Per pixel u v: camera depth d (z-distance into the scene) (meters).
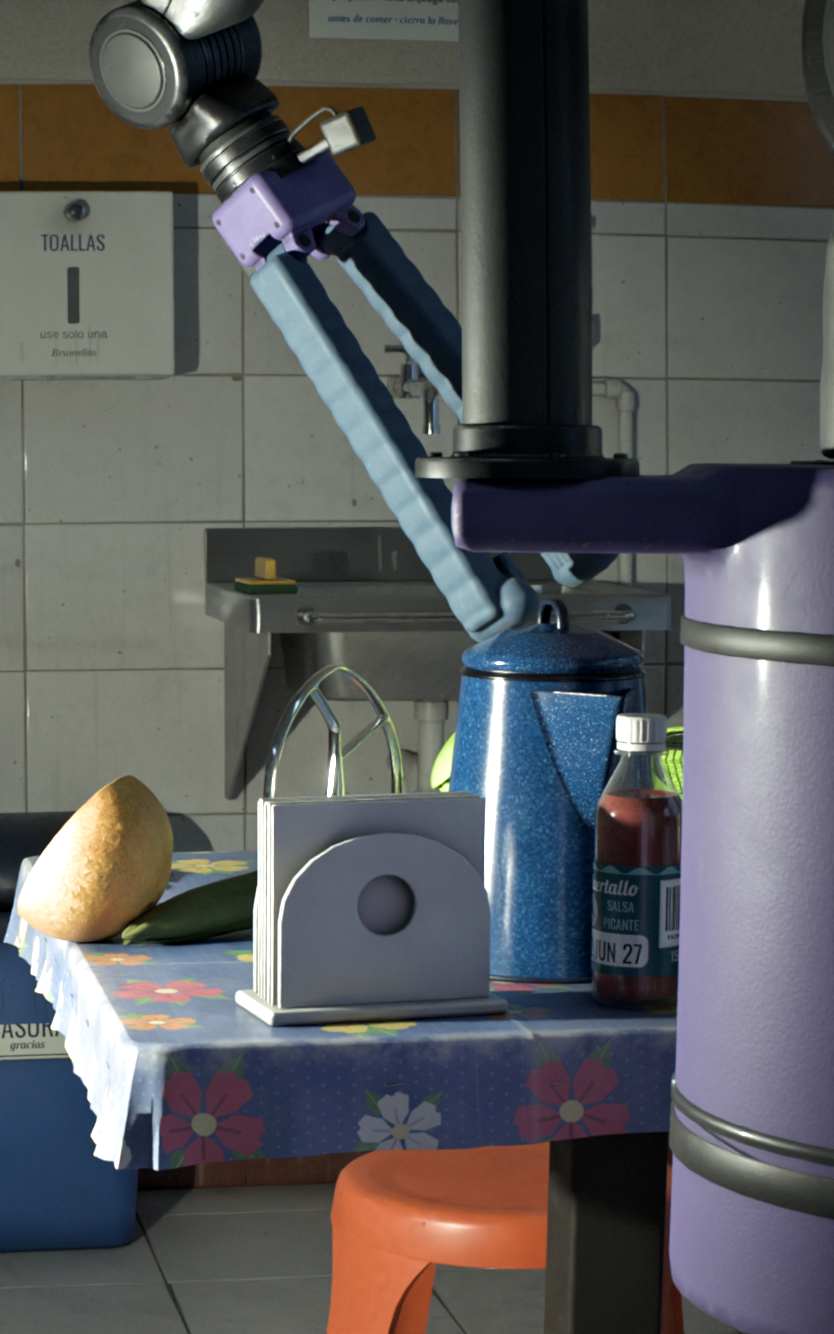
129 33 1.824
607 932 1.532
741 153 4.027
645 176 4.020
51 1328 3.490
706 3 4.002
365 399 1.808
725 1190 1.131
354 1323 2.331
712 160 4.025
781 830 1.087
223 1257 3.791
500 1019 1.513
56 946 1.839
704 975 1.144
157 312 3.856
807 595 1.065
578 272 1.124
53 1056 3.775
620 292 4.038
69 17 3.932
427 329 1.866
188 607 4.045
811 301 4.063
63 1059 3.782
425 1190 2.360
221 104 1.827
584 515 1.113
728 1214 1.129
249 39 1.850
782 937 1.090
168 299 3.855
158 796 4.076
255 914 1.548
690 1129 1.163
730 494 1.100
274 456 4.028
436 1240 2.277
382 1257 2.311
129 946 1.749
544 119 1.109
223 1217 3.991
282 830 1.507
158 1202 4.076
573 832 1.608
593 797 1.601
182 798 4.079
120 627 4.041
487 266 1.125
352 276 1.884
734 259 4.046
